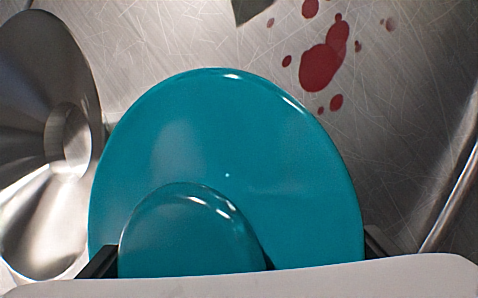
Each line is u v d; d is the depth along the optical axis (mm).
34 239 213
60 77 218
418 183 192
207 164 130
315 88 206
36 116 233
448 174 186
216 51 222
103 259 120
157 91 135
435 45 185
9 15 274
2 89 217
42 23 193
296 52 209
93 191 146
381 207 198
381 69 195
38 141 237
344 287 60
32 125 234
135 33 237
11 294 64
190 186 112
